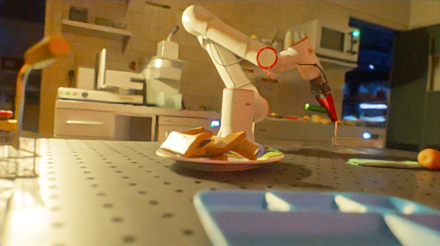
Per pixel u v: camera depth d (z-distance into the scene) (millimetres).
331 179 632
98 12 2476
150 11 2645
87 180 470
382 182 640
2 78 7144
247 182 541
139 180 496
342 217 316
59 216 308
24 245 239
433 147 3623
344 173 726
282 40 3244
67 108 1798
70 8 2180
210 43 1392
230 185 507
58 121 1764
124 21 2563
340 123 2658
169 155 619
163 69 2115
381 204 398
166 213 341
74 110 1796
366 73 10696
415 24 4025
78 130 1810
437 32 3651
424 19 3930
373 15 3800
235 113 1174
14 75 7271
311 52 1195
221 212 293
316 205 385
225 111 1196
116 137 2545
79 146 879
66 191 401
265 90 3177
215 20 1251
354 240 293
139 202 375
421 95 3772
